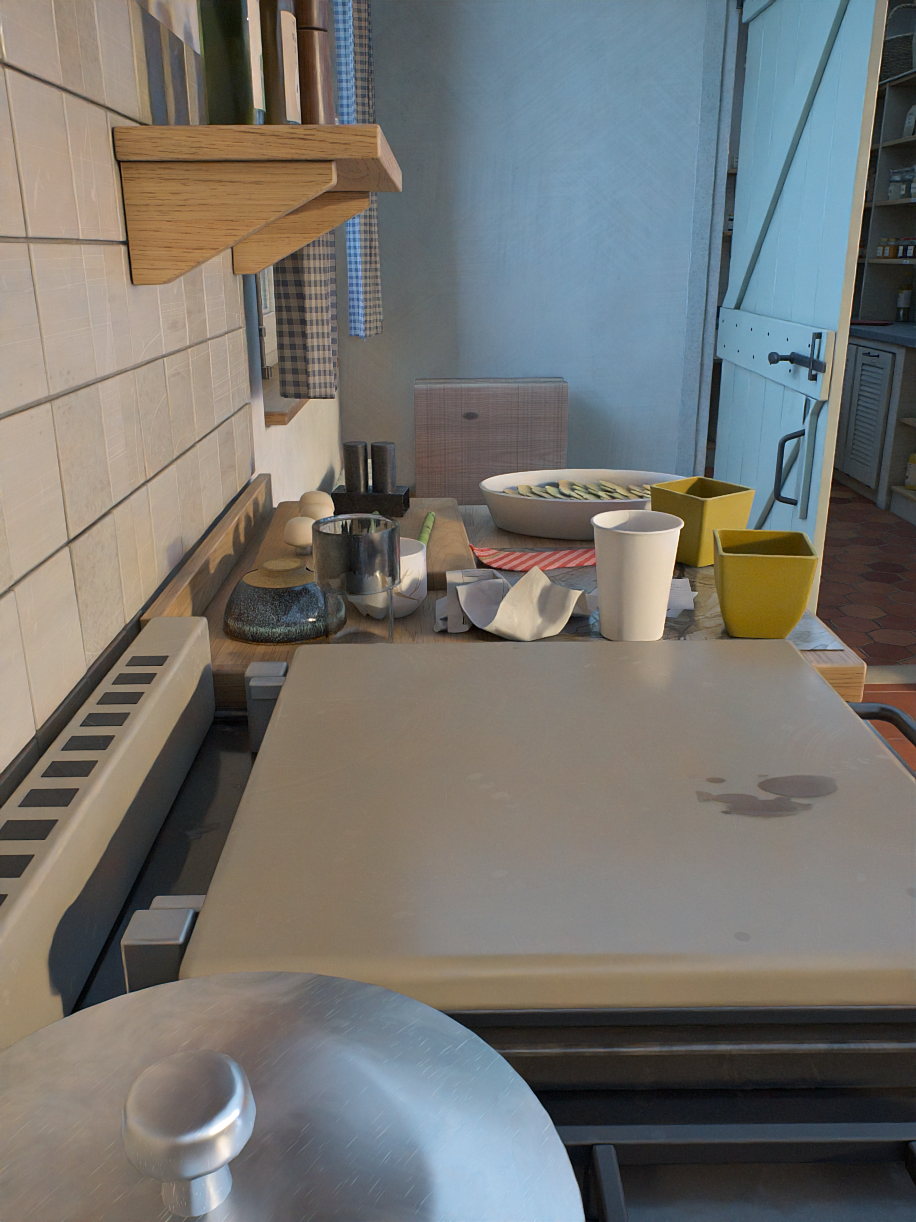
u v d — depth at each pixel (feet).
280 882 1.786
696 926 1.661
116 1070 1.029
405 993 1.587
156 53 3.248
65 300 2.434
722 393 9.250
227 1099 0.842
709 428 21.316
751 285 8.279
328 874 1.808
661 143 8.709
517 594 3.157
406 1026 1.113
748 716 2.405
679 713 2.424
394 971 1.582
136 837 2.229
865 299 19.467
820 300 6.613
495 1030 1.673
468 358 9.276
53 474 2.347
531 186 8.810
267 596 3.198
